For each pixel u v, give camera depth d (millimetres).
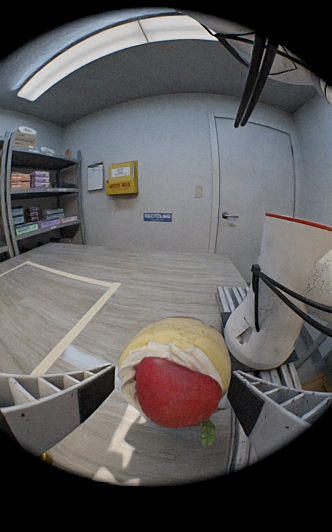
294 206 919
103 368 57
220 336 76
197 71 497
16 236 763
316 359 310
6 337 159
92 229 1630
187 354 52
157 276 485
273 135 754
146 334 73
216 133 955
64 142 1354
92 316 291
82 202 1555
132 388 51
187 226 1327
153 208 1361
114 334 246
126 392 51
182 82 684
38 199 1278
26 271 478
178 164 1162
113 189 1286
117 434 60
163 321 89
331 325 183
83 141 1297
